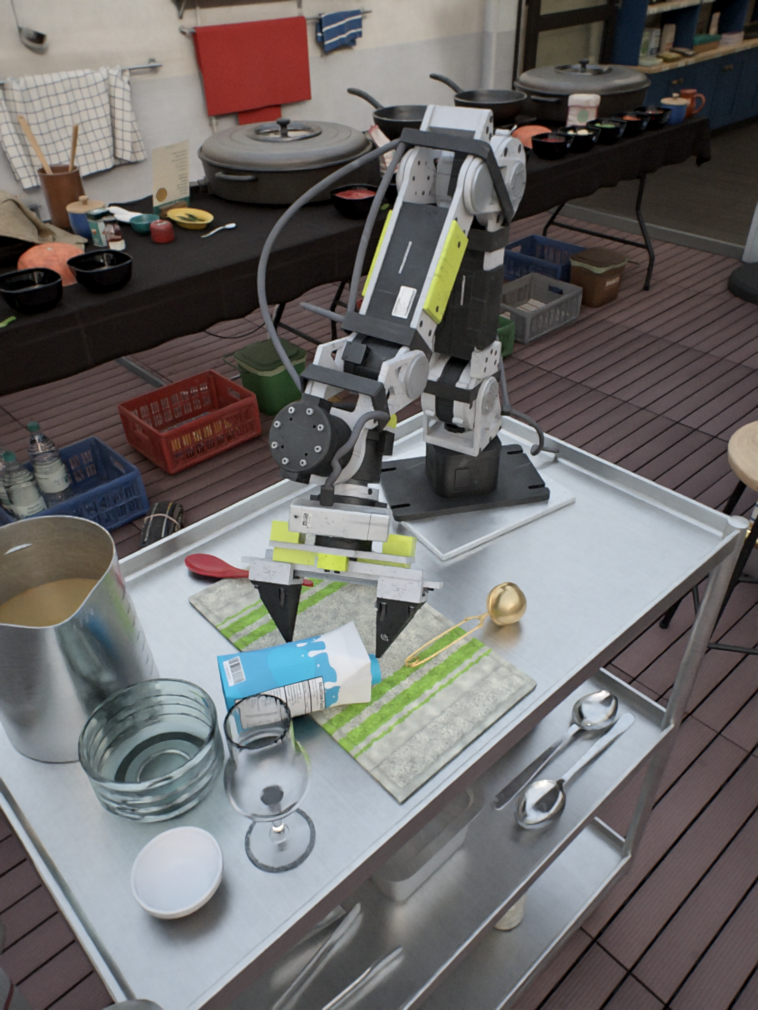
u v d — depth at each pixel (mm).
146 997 553
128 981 562
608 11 5221
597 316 3683
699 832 1615
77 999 1388
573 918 1292
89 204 2331
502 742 696
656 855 1577
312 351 3453
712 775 1720
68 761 709
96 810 669
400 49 4410
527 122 3267
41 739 688
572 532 958
